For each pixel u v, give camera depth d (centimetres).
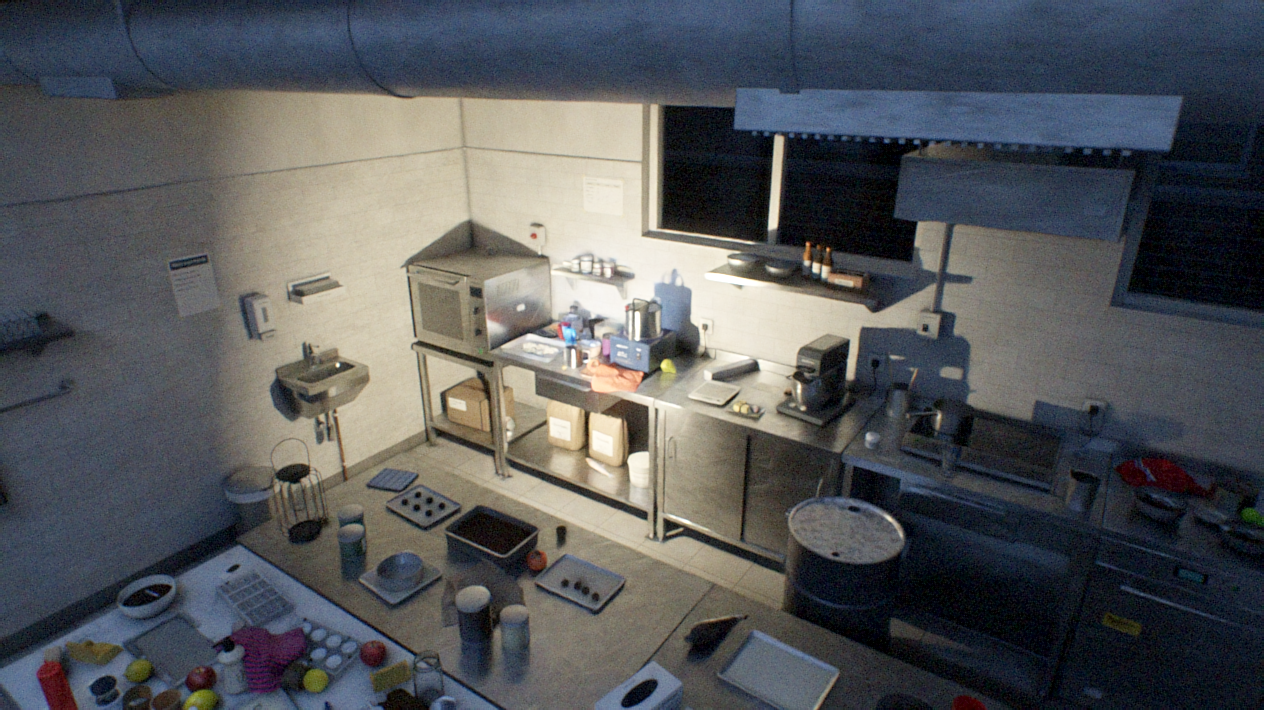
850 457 329.8
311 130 409.5
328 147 420.1
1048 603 341.1
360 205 444.7
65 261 326.6
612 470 453.7
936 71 73.7
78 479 349.2
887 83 77.7
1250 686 267.5
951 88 74.8
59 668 195.1
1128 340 314.5
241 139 379.0
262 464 427.2
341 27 117.9
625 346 416.0
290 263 415.2
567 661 217.4
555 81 102.2
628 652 220.5
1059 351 331.1
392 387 494.8
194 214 367.2
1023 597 345.0
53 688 194.3
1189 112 66.9
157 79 163.5
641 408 484.1
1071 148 71.8
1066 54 66.6
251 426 416.5
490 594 244.1
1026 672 328.7
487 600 221.8
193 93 355.7
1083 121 69.6
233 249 387.0
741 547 386.1
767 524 375.1
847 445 338.3
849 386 392.6
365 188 445.1
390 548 268.2
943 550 378.3
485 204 507.7
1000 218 271.8
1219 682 273.0
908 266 366.3
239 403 407.7
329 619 234.2
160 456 378.4
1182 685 280.8
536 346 454.7
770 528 374.8
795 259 390.3
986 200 272.6
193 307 376.2
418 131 469.1
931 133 77.4
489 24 101.4
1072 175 254.8
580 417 471.6
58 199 319.6
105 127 328.9
